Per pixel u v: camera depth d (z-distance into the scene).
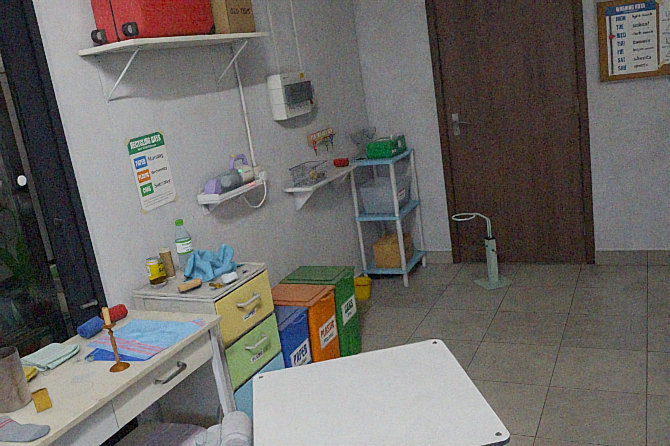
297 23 3.713
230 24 2.704
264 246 3.352
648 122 3.816
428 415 1.197
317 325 2.973
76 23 2.274
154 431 2.304
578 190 4.111
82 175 2.288
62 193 2.247
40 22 2.151
